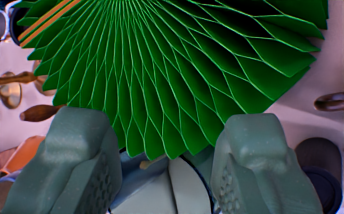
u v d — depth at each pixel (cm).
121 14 18.9
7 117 70.8
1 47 68.4
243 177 8.2
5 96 66.8
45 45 22.9
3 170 49.0
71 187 7.8
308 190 8.0
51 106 48.8
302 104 43.3
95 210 8.5
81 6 20.6
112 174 9.6
